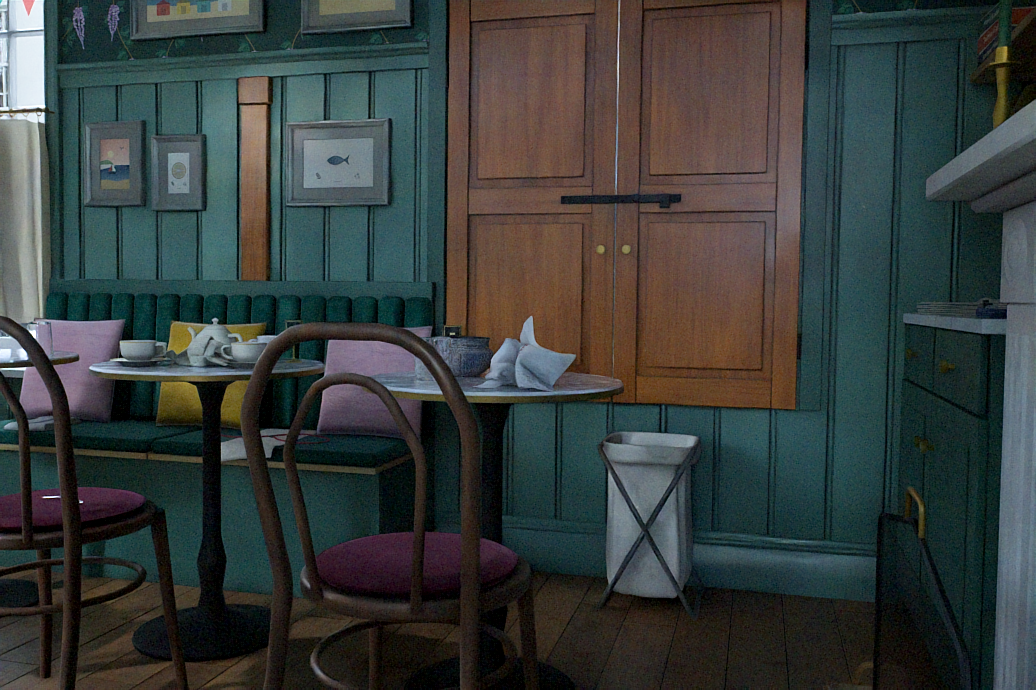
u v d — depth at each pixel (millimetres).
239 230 3351
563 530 3057
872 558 2811
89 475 2958
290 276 3303
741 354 2877
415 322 3079
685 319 2917
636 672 2259
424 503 1338
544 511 3093
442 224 3115
